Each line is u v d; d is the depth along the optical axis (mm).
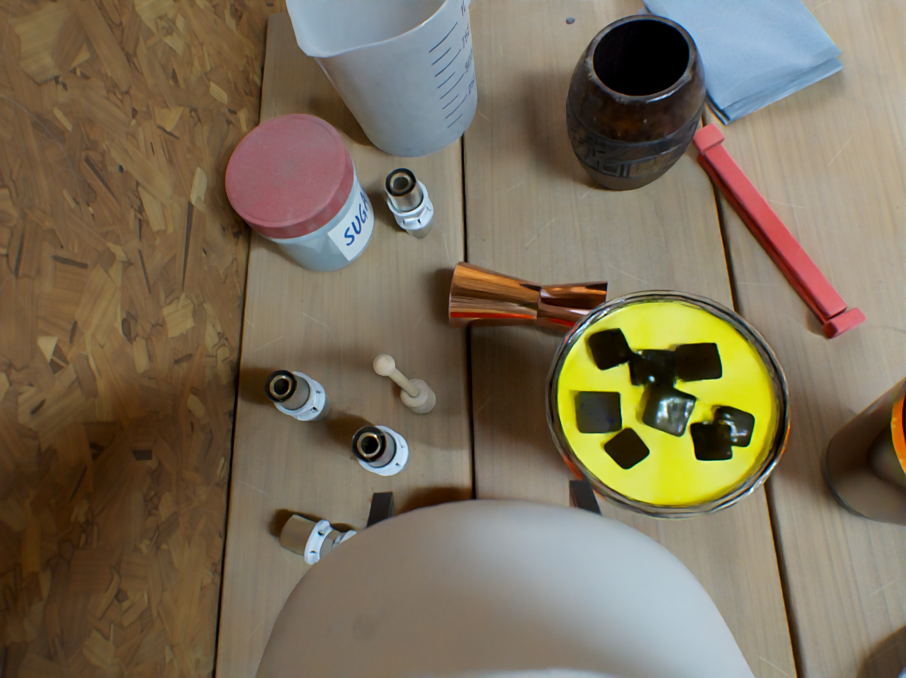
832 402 418
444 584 88
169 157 446
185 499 434
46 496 317
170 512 416
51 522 319
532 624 79
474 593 85
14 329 306
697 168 485
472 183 519
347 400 484
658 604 88
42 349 322
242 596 455
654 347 295
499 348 473
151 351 409
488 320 448
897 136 462
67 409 335
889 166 457
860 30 493
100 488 355
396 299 501
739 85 479
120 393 377
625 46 427
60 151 344
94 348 358
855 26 495
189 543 435
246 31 584
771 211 449
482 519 101
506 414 457
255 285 530
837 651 377
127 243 394
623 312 303
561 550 94
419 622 82
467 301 443
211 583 458
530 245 493
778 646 383
